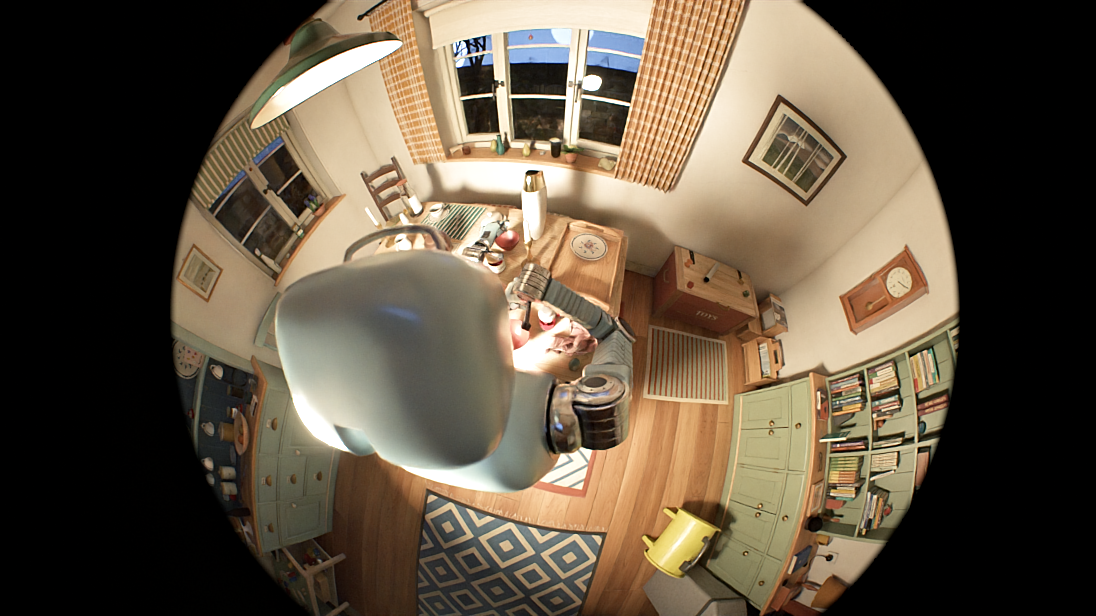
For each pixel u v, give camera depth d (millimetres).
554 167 1206
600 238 1020
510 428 204
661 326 1701
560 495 1119
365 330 66
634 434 1323
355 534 658
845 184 425
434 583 622
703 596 367
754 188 858
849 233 618
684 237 1419
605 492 1136
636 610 594
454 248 966
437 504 987
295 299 60
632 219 1436
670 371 1529
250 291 420
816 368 920
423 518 911
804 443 625
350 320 65
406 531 825
